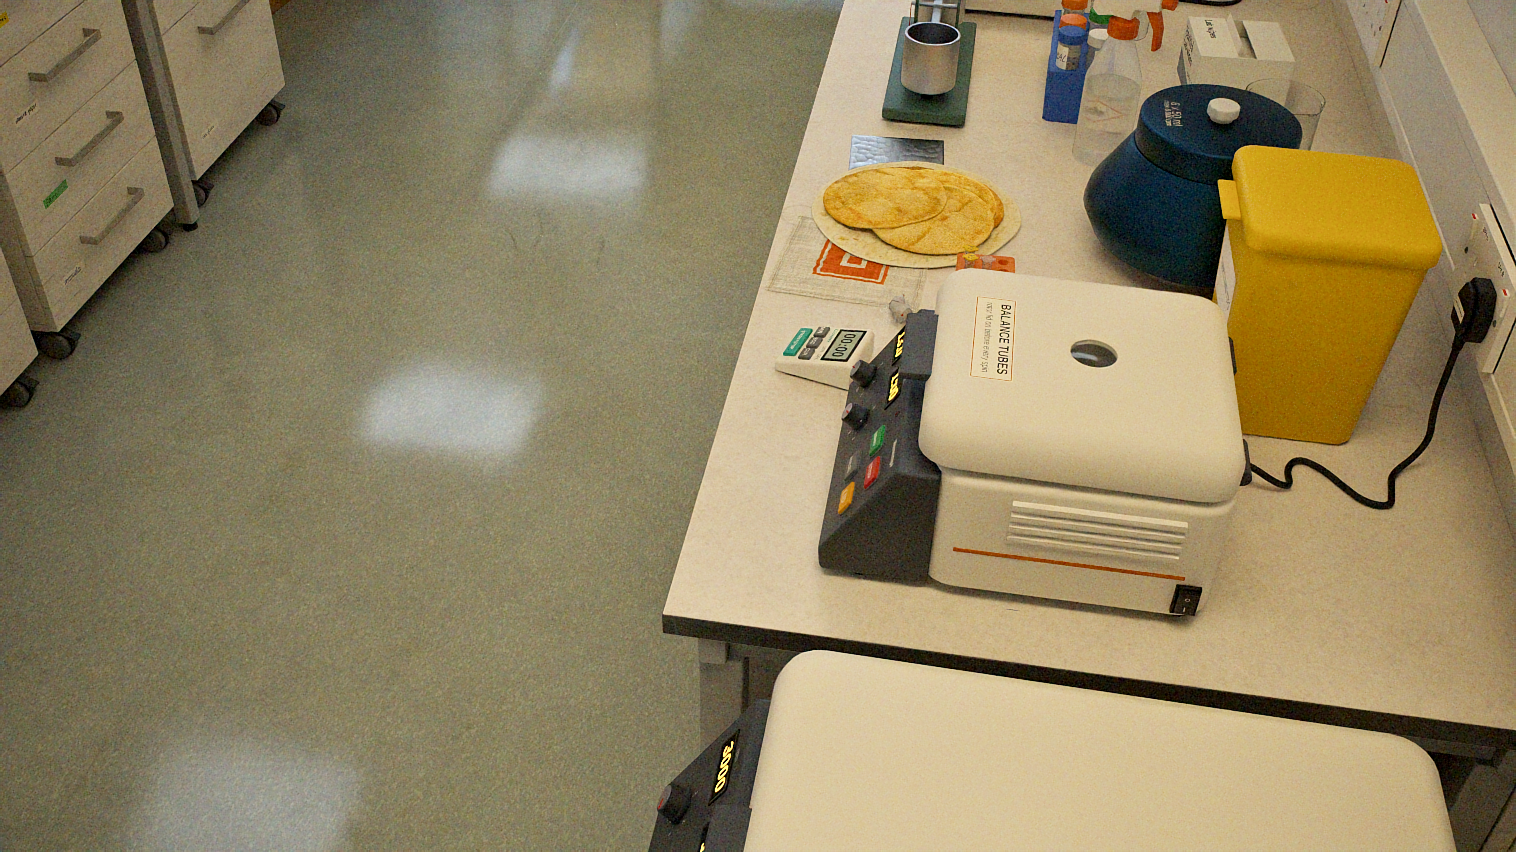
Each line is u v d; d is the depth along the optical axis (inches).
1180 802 39.79
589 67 160.31
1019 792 39.87
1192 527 46.62
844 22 86.29
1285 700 47.15
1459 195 56.48
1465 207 55.65
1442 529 53.45
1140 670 47.95
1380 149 75.66
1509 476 54.22
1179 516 46.42
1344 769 40.83
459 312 124.17
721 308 125.35
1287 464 55.76
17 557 100.70
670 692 92.66
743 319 124.16
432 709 91.22
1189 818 39.40
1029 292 51.46
